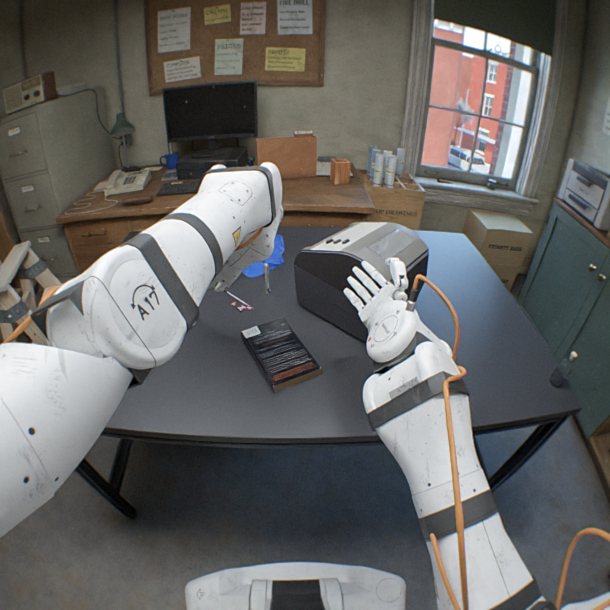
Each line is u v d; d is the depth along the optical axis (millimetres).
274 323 820
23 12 1132
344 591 656
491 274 1061
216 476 1253
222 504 1163
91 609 761
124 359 203
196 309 270
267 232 503
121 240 1514
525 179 1972
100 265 199
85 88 1606
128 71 1580
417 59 1549
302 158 1596
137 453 1300
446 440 302
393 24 1435
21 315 1052
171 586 894
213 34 1477
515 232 1889
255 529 1094
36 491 128
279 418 645
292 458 1330
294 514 1145
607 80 1186
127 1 1275
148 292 229
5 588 702
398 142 1909
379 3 1355
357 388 704
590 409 1215
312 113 1814
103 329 191
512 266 2050
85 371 173
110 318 195
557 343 1517
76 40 1380
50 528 969
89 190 1662
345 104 1773
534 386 692
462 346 798
